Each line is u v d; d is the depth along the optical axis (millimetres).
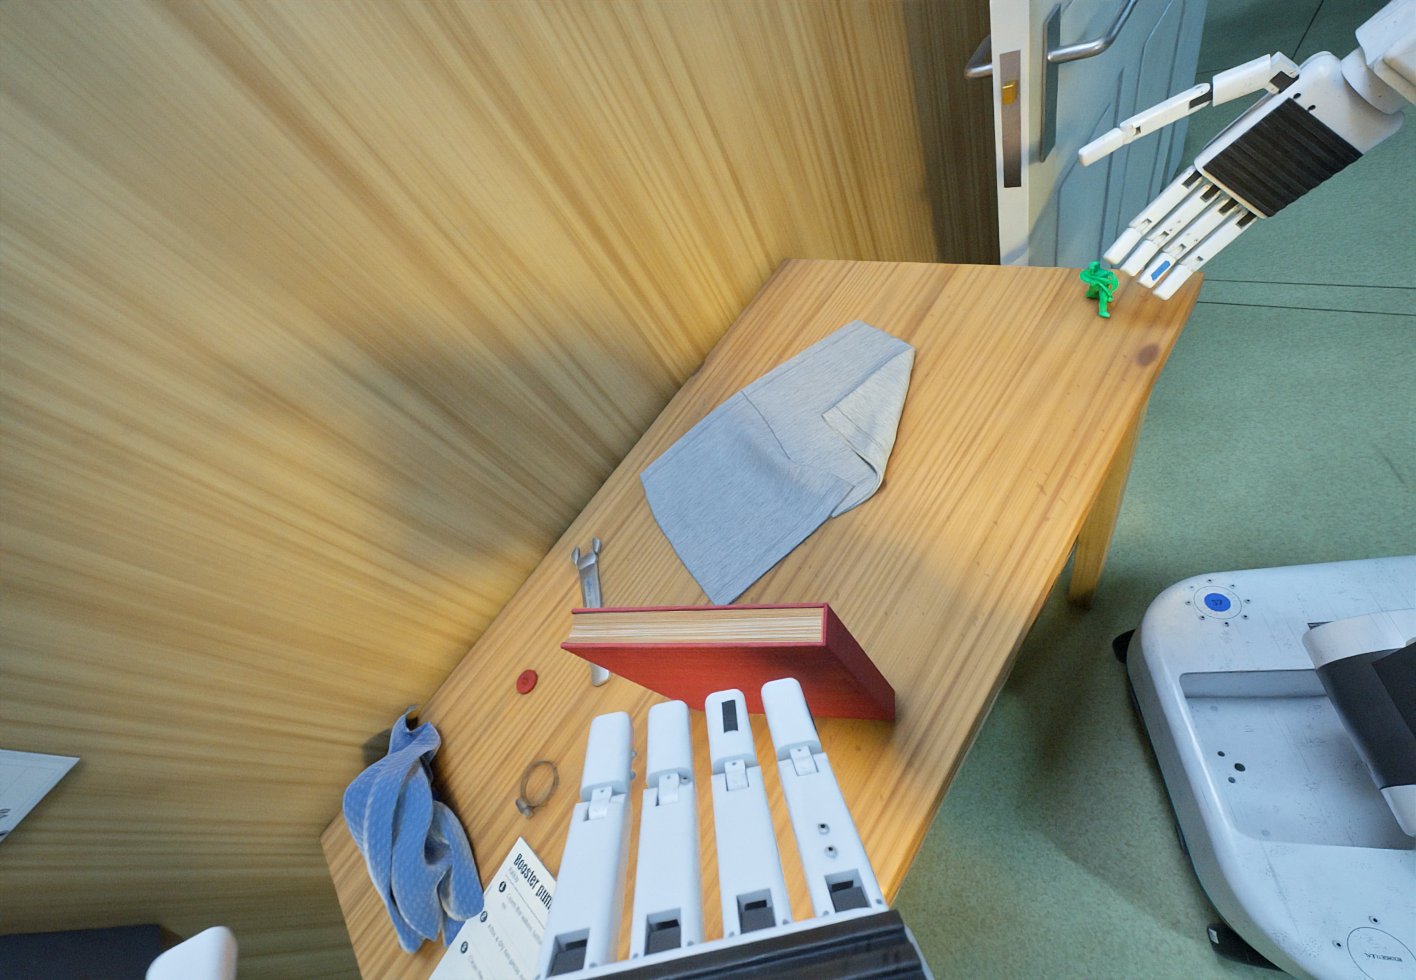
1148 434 1324
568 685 603
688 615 337
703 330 817
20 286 364
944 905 1011
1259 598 759
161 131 385
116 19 357
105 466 419
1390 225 1347
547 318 635
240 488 483
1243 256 1475
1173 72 1102
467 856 518
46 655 430
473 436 618
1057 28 605
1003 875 998
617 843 136
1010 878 992
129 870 517
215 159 408
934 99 1051
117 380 409
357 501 554
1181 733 721
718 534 623
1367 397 1165
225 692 526
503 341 607
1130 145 1030
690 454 720
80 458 409
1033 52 590
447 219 529
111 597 446
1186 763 707
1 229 351
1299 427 1190
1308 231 1433
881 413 600
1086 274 564
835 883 118
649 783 158
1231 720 820
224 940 126
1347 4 1819
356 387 521
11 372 373
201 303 428
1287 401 1229
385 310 517
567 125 581
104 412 410
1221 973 829
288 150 434
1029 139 654
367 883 575
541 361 648
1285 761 772
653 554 655
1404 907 567
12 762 433
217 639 507
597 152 614
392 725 664
